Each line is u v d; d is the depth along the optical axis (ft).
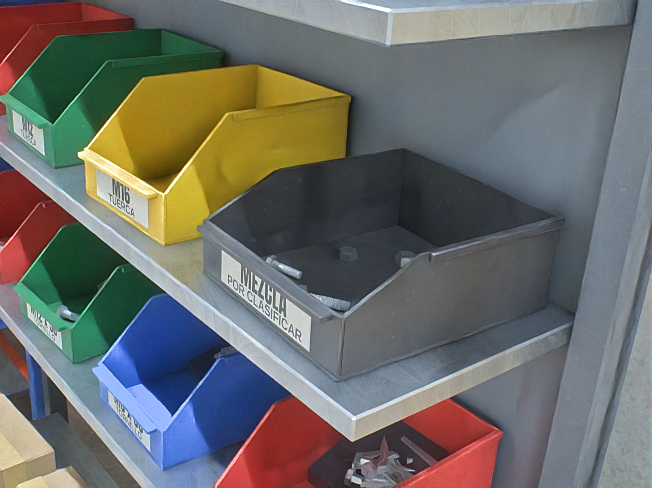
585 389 2.425
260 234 2.623
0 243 4.636
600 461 2.582
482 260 2.222
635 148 2.135
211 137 2.692
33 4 4.709
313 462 3.079
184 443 3.116
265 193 2.576
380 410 1.988
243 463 2.826
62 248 4.101
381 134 2.986
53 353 3.786
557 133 2.394
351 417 1.947
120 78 3.356
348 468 3.017
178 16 3.923
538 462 2.721
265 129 2.826
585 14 1.939
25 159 3.409
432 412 3.002
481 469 2.787
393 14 1.569
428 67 2.737
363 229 2.876
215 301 2.409
